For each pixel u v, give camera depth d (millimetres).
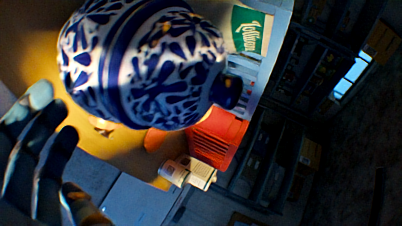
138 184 1704
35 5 81
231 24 152
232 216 2029
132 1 82
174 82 82
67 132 79
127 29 74
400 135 723
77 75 84
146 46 79
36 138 57
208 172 694
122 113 98
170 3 90
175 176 561
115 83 82
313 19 1230
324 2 1089
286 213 1989
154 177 575
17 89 101
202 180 652
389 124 928
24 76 105
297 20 1626
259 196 1735
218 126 571
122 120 101
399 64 828
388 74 1045
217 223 2001
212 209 2113
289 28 1407
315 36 1638
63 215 1045
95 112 106
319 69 1559
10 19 62
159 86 82
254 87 422
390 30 681
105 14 76
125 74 84
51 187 54
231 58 386
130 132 342
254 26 155
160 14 85
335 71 1462
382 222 544
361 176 1138
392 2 590
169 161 599
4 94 434
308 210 1878
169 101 87
